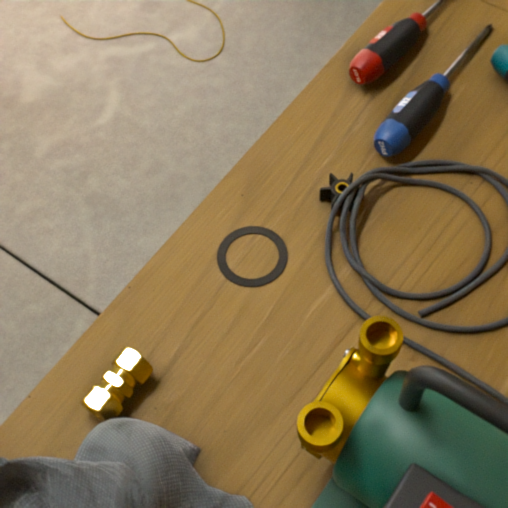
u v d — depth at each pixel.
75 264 1.738
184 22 2.126
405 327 0.613
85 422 0.587
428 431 0.462
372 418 0.469
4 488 0.510
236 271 0.648
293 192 0.687
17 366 1.615
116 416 0.573
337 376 0.494
